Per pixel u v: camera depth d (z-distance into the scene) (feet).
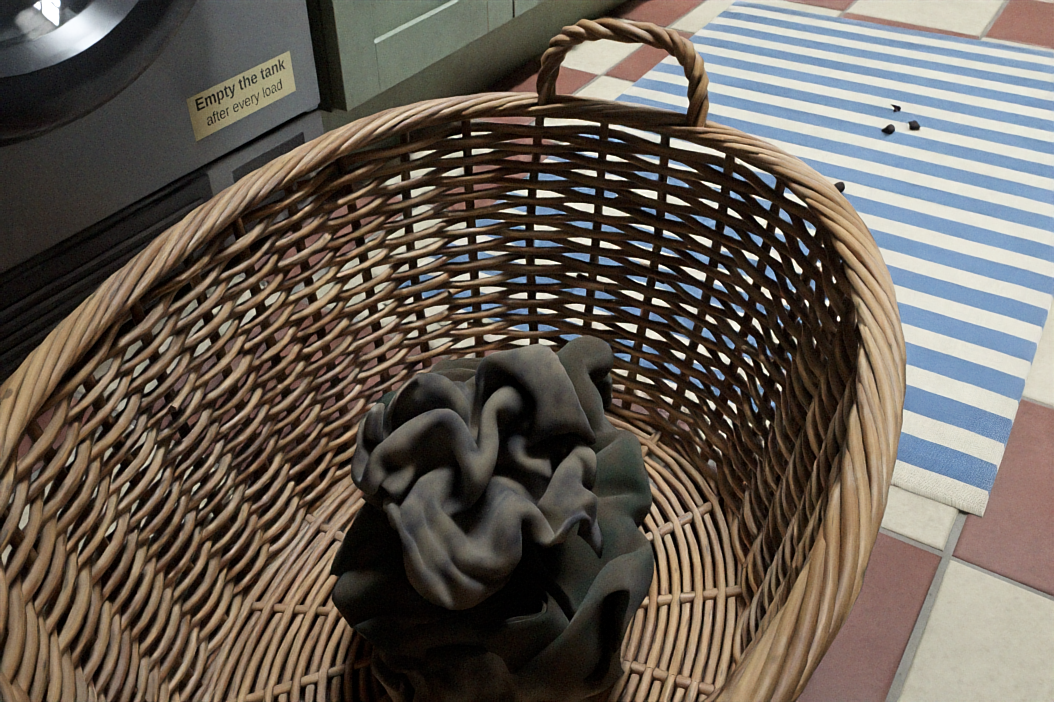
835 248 1.848
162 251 1.823
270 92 3.119
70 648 1.577
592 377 2.075
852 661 2.072
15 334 2.605
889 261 3.225
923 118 4.060
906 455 2.521
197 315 1.924
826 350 1.891
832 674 2.048
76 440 1.623
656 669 2.015
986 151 3.829
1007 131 3.963
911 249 3.280
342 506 2.382
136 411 1.775
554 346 2.619
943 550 2.314
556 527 1.606
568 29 2.224
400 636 1.702
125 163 2.744
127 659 1.722
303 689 2.005
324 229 2.224
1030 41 4.752
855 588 1.219
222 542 2.071
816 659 1.137
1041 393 2.735
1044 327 2.972
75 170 2.617
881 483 1.341
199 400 1.959
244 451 2.122
